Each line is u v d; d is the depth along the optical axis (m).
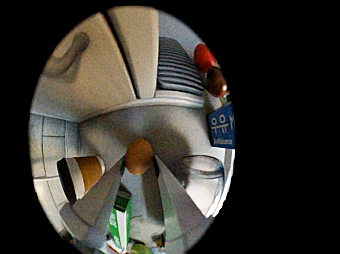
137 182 0.118
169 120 0.102
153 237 0.094
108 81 0.053
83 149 0.171
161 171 0.058
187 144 0.090
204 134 0.074
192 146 0.086
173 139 0.100
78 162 0.074
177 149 0.097
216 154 0.053
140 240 0.107
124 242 0.073
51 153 0.075
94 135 0.153
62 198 0.077
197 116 0.081
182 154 0.093
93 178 0.093
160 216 0.098
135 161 0.068
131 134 0.123
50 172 0.061
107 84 0.057
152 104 0.103
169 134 0.102
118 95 0.080
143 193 0.114
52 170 0.070
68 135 0.142
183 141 0.093
